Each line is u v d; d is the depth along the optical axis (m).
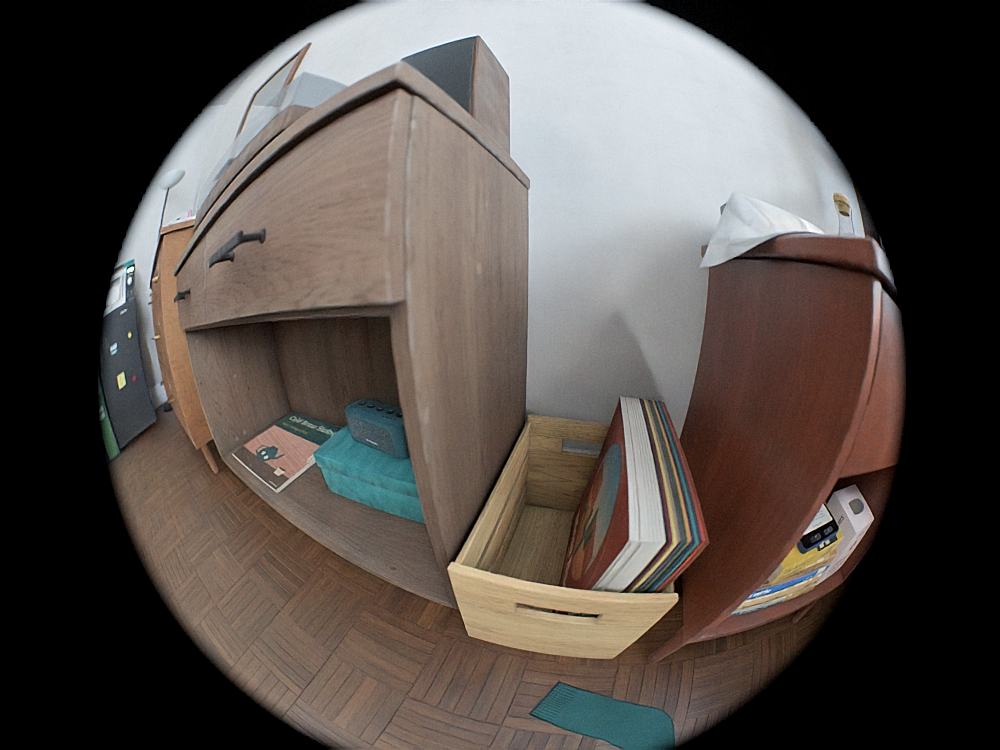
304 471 0.616
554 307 0.537
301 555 0.460
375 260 0.165
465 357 0.293
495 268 0.344
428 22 0.272
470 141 0.222
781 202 0.286
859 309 0.062
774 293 0.189
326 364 0.749
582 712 0.193
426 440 0.234
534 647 0.317
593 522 0.392
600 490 0.426
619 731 0.132
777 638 0.153
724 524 0.242
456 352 0.272
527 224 0.470
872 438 0.061
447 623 0.382
